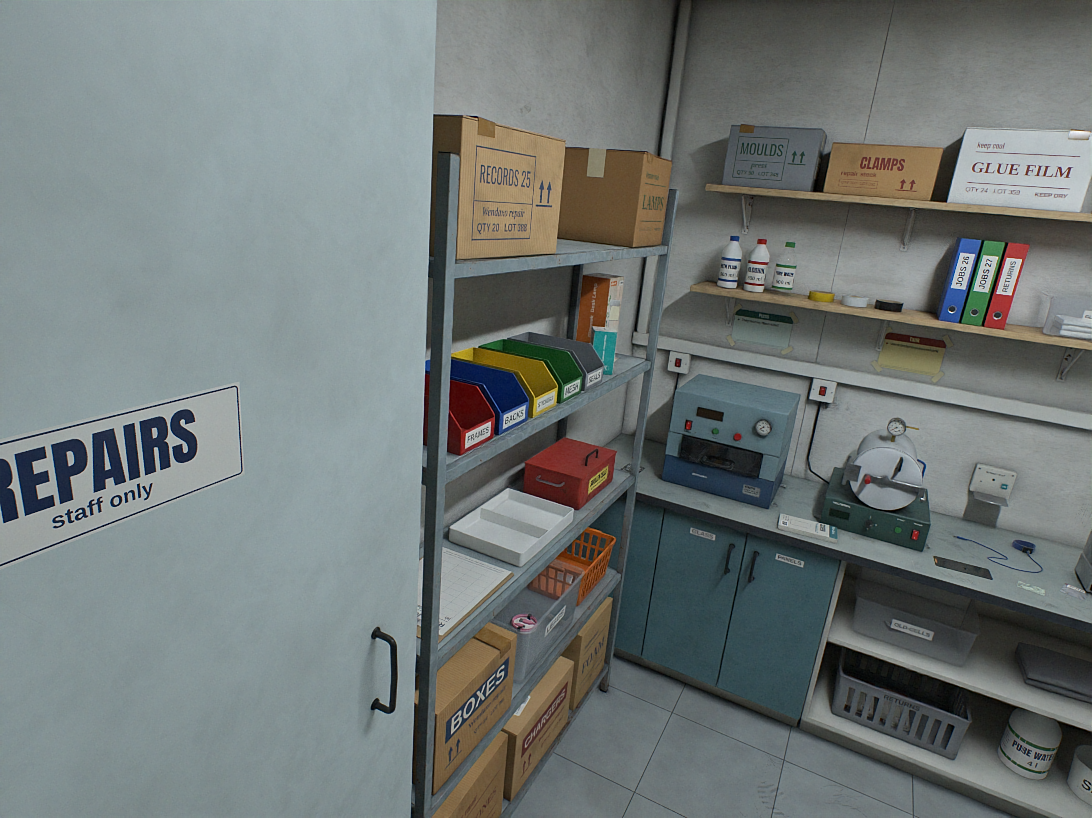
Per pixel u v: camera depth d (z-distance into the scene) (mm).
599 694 2486
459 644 1342
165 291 615
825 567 2163
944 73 2141
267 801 900
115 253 567
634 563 2495
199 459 686
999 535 2310
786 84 2356
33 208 506
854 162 2135
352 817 1103
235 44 624
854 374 2447
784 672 2317
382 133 824
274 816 920
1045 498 2287
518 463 2108
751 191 2286
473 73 1472
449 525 1787
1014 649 2268
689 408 2386
